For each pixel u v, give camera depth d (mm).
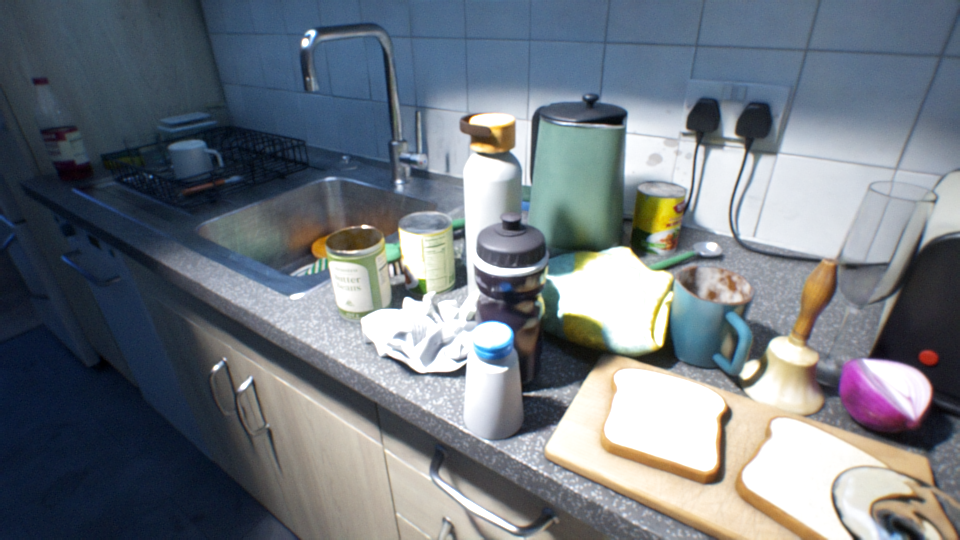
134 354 1424
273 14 1297
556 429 460
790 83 703
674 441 425
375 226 1149
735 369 496
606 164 665
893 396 447
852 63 653
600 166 668
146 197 1098
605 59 843
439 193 1047
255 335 799
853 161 697
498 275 450
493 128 544
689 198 840
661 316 560
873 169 688
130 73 1381
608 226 716
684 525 387
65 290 1673
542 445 461
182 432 1485
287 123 1463
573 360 566
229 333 868
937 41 595
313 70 847
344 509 902
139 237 900
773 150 752
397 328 559
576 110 678
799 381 481
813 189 742
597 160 667
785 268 736
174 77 1478
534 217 758
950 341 459
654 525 388
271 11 1297
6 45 1152
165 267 810
